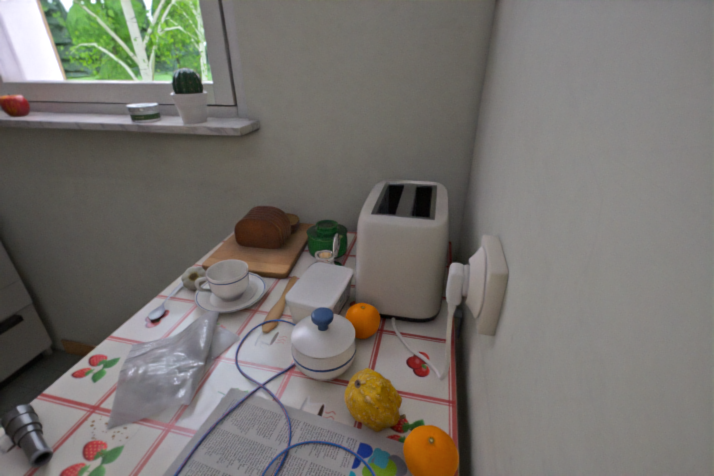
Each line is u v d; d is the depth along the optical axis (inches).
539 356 9.45
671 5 5.34
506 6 21.11
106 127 34.91
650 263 5.21
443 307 26.20
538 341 9.64
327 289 24.52
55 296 56.27
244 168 37.81
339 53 30.54
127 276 50.07
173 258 46.34
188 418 18.41
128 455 16.74
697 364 4.16
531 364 10.02
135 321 25.19
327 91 32.20
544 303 9.48
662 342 4.79
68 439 17.47
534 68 13.07
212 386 20.17
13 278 52.85
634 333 5.42
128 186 42.66
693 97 4.68
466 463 18.76
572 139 8.70
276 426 17.95
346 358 19.45
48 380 57.12
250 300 26.34
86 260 50.59
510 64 17.92
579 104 8.49
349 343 19.48
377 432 17.62
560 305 8.39
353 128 33.16
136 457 16.65
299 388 19.99
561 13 10.57
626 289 5.76
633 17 6.41
